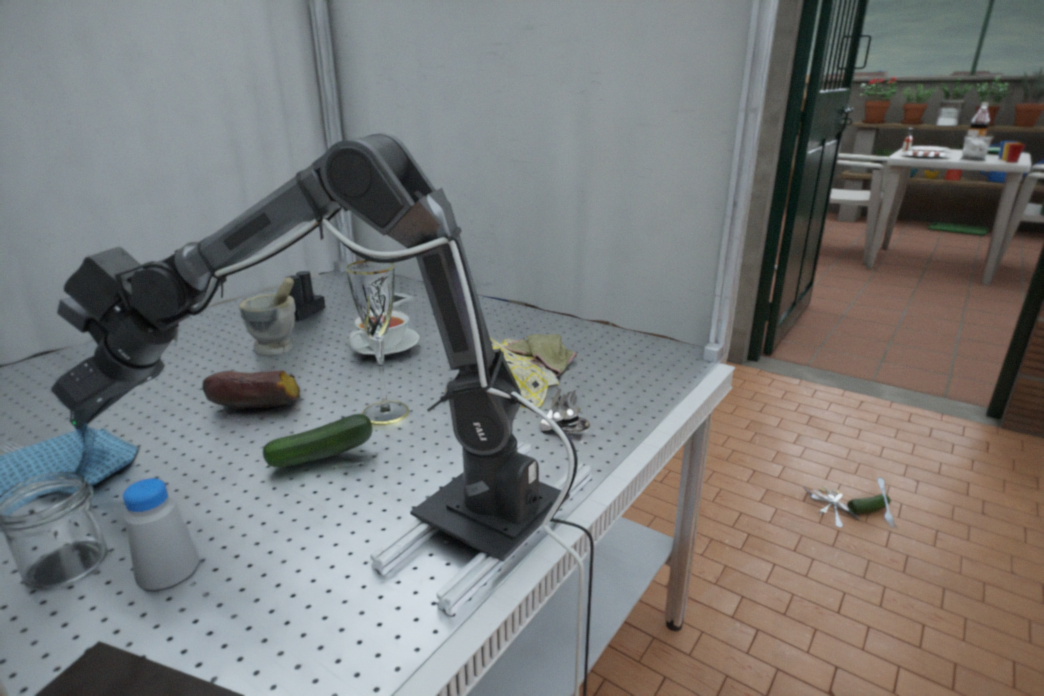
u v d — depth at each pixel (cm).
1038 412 223.4
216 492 81.3
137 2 122.7
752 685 134.1
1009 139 504.7
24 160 113.5
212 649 58.9
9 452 88.2
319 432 86.4
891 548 172.7
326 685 55.3
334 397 105.3
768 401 251.0
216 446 91.5
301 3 150.5
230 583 66.6
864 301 361.5
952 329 320.8
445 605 62.1
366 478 83.8
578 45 119.7
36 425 97.5
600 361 118.0
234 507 78.4
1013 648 142.6
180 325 136.8
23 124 112.9
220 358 120.4
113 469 84.1
